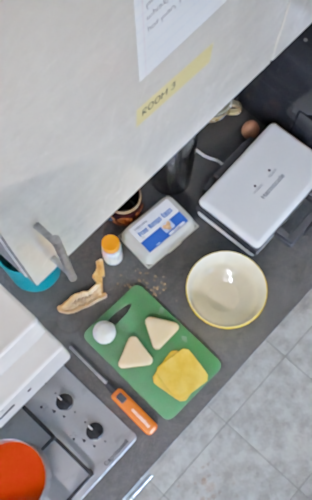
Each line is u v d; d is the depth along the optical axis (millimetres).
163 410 1321
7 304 507
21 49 469
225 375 1357
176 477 2155
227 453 2183
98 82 599
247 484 2154
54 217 750
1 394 535
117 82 630
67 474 1283
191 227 1401
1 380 538
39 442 1300
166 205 1395
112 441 1304
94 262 1425
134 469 1295
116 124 700
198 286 1393
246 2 746
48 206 713
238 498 2140
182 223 1383
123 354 1337
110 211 898
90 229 885
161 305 1388
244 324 1314
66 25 493
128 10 549
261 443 2196
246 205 1368
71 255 1428
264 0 787
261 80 1393
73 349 1349
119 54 592
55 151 630
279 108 1423
